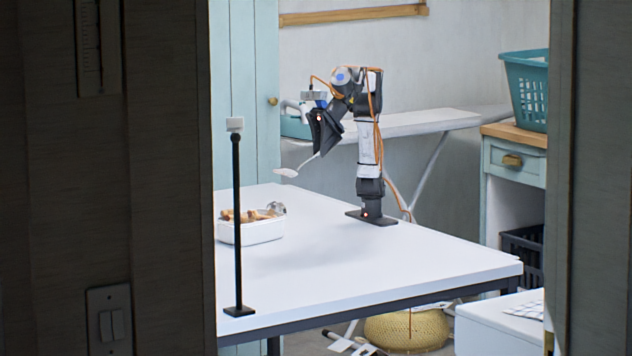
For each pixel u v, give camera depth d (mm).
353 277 4168
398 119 6152
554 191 3063
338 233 4637
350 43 6285
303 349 6182
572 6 2940
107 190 2295
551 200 3074
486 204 5992
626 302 2933
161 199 2333
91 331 2310
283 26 6099
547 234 3097
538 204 6113
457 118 6168
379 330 6351
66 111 2224
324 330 6334
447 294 4183
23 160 2214
